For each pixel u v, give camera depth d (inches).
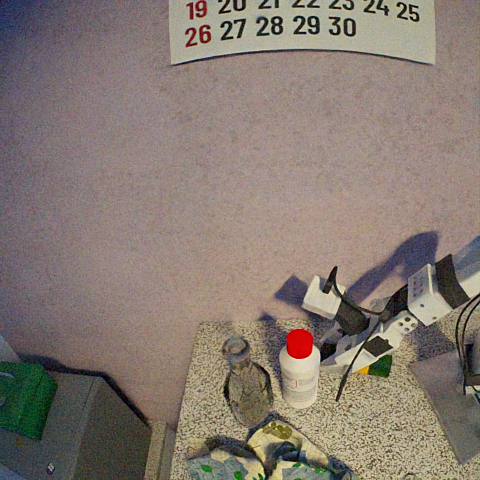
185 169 12.19
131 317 18.37
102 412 19.64
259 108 10.59
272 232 14.83
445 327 17.67
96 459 16.89
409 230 15.00
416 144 11.75
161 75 8.91
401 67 9.19
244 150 11.87
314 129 11.37
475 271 8.39
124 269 15.68
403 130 11.31
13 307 17.06
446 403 13.01
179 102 9.96
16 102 7.09
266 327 18.29
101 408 19.62
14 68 5.39
